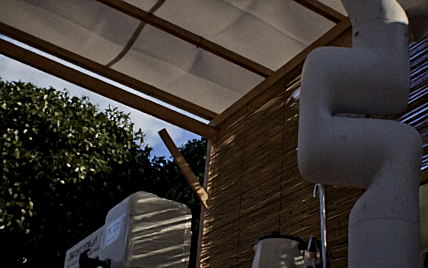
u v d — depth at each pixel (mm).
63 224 21229
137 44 2672
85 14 2552
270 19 2440
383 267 775
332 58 894
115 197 22965
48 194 20511
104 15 2554
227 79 2828
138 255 2268
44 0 2511
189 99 3061
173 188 21370
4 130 21179
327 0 2306
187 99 3066
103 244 2479
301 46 2538
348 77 886
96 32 2624
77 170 20025
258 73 2730
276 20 2436
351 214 844
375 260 783
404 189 821
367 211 817
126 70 2892
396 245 786
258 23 2477
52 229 21313
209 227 2877
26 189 20424
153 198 2387
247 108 2781
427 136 1747
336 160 851
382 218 804
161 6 2473
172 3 2446
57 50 2818
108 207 22433
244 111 2802
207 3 2405
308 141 861
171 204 2415
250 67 2701
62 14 2567
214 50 2634
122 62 2804
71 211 22226
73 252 4614
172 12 2504
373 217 808
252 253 2404
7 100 22219
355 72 886
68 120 21486
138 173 22896
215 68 2775
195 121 3006
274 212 2346
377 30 915
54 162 20480
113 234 2403
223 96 2936
